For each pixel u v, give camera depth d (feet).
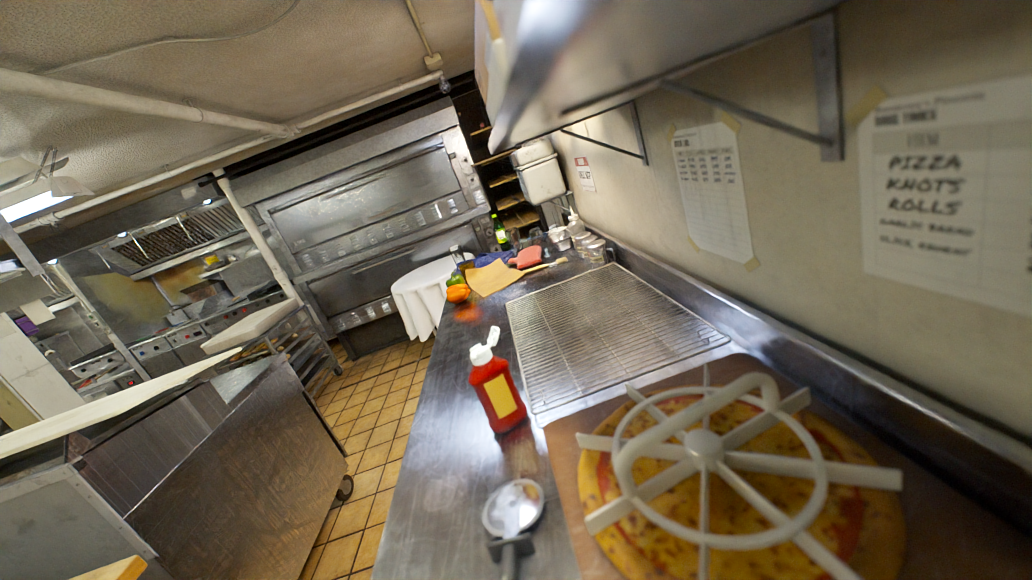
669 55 0.782
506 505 1.782
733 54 1.674
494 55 1.400
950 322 1.199
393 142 9.771
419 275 9.749
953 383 1.259
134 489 3.298
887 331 1.428
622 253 4.002
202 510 3.788
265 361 5.626
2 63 3.301
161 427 3.695
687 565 1.269
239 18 3.919
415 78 8.213
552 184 5.665
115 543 3.202
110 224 9.802
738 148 1.863
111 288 13.596
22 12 2.871
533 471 1.953
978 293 1.093
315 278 11.297
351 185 10.460
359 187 10.495
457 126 10.250
